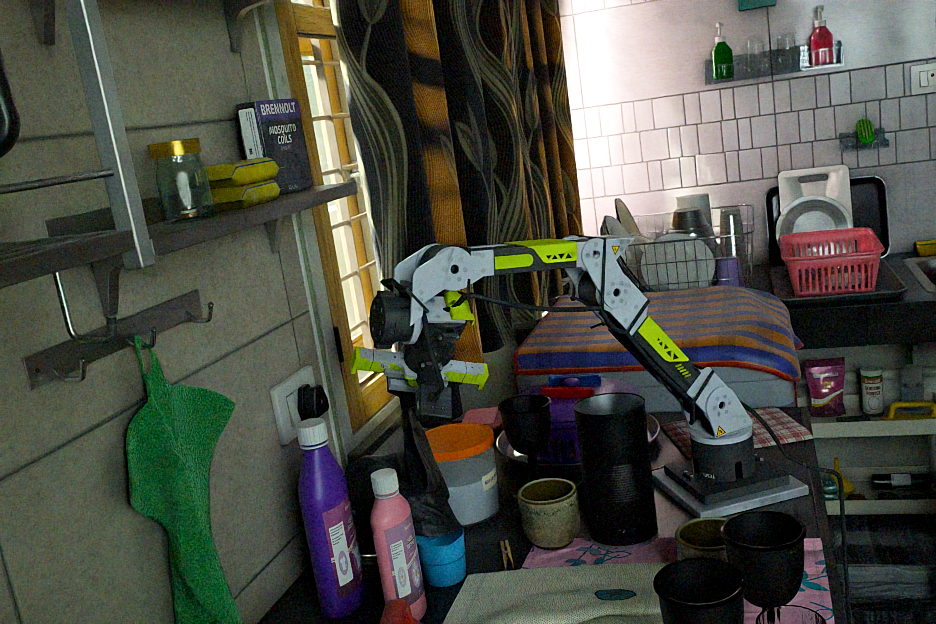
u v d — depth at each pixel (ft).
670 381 4.304
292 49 4.784
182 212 3.404
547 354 6.357
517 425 4.739
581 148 10.130
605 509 4.193
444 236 5.765
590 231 10.333
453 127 6.308
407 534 3.801
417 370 3.992
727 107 9.605
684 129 9.779
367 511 4.269
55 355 3.004
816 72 9.289
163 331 3.561
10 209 2.876
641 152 9.968
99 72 2.048
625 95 9.858
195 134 3.860
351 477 4.424
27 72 2.985
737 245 8.807
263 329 4.269
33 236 2.959
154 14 3.652
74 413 3.076
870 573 8.484
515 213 7.189
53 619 2.923
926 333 7.656
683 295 7.465
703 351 6.037
